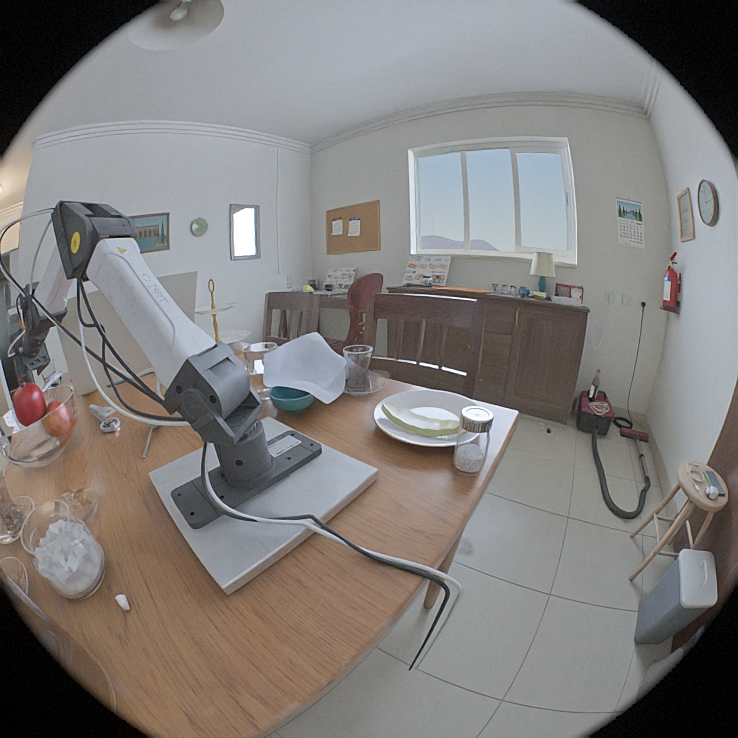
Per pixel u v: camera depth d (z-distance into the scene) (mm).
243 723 66
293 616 171
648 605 378
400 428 442
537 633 540
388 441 426
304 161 2869
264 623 160
